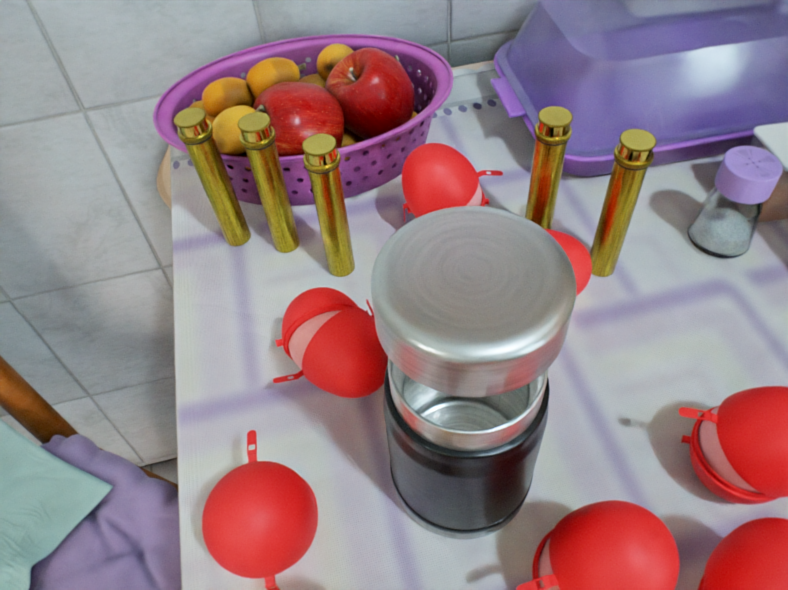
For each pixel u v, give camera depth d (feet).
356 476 1.331
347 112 1.780
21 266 2.623
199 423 1.432
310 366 1.347
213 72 1.981
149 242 2.700
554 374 1.462
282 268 1.723
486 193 1.869
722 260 1.653
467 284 0.811
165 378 3.424
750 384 1.415
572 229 1.755
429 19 2.250
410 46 1.999
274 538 1.019
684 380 1.432
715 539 1.207
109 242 2.642
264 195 1.594
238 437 1.405
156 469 4.019
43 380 3.188
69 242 2.592
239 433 1.411
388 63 1.764
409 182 1.592
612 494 1.275
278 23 2.129
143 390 3.450
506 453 0.966
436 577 1.193
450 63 2.406
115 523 2.161
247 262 1.745
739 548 0.976
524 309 0.782
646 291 1.601
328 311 1.373
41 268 2.656
